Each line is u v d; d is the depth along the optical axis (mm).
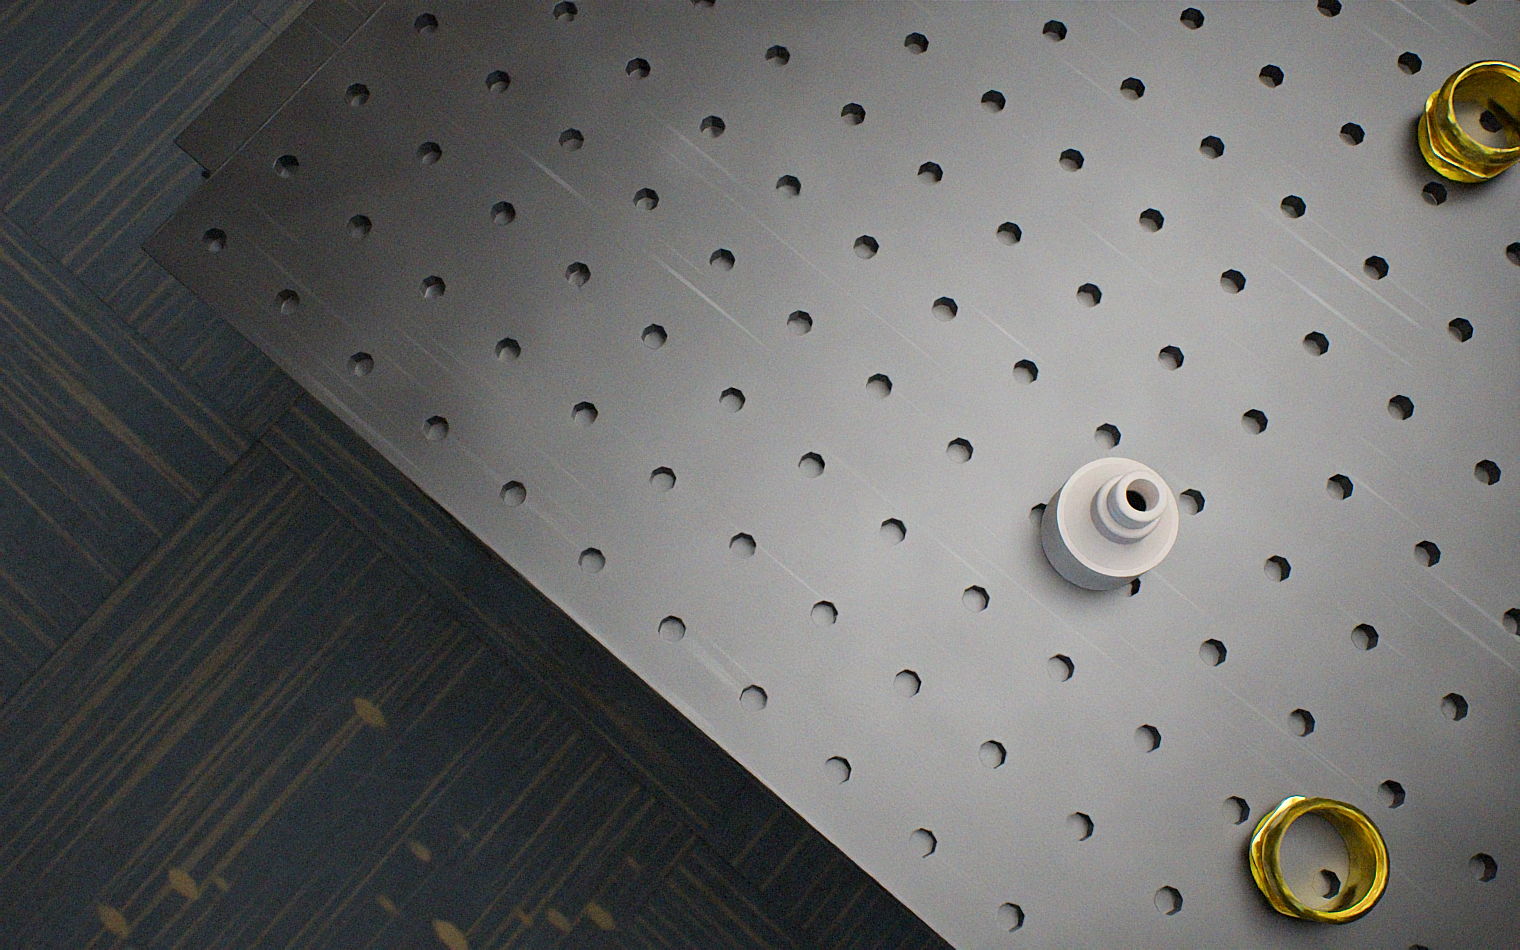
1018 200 760
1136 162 765
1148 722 700
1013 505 724
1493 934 678
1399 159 766
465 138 768
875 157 766
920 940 1459
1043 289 749
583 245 755
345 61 778
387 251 754
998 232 768
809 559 718
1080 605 713
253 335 743
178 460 1569
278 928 1461
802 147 767
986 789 693
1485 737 698
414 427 733
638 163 765
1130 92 787
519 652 1523
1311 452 730
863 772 695
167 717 1508
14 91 1667
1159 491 638
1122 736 698
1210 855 686
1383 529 721
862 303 748
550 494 725
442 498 724
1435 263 753
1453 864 685
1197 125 770
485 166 764
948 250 754
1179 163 765
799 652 707
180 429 1577
